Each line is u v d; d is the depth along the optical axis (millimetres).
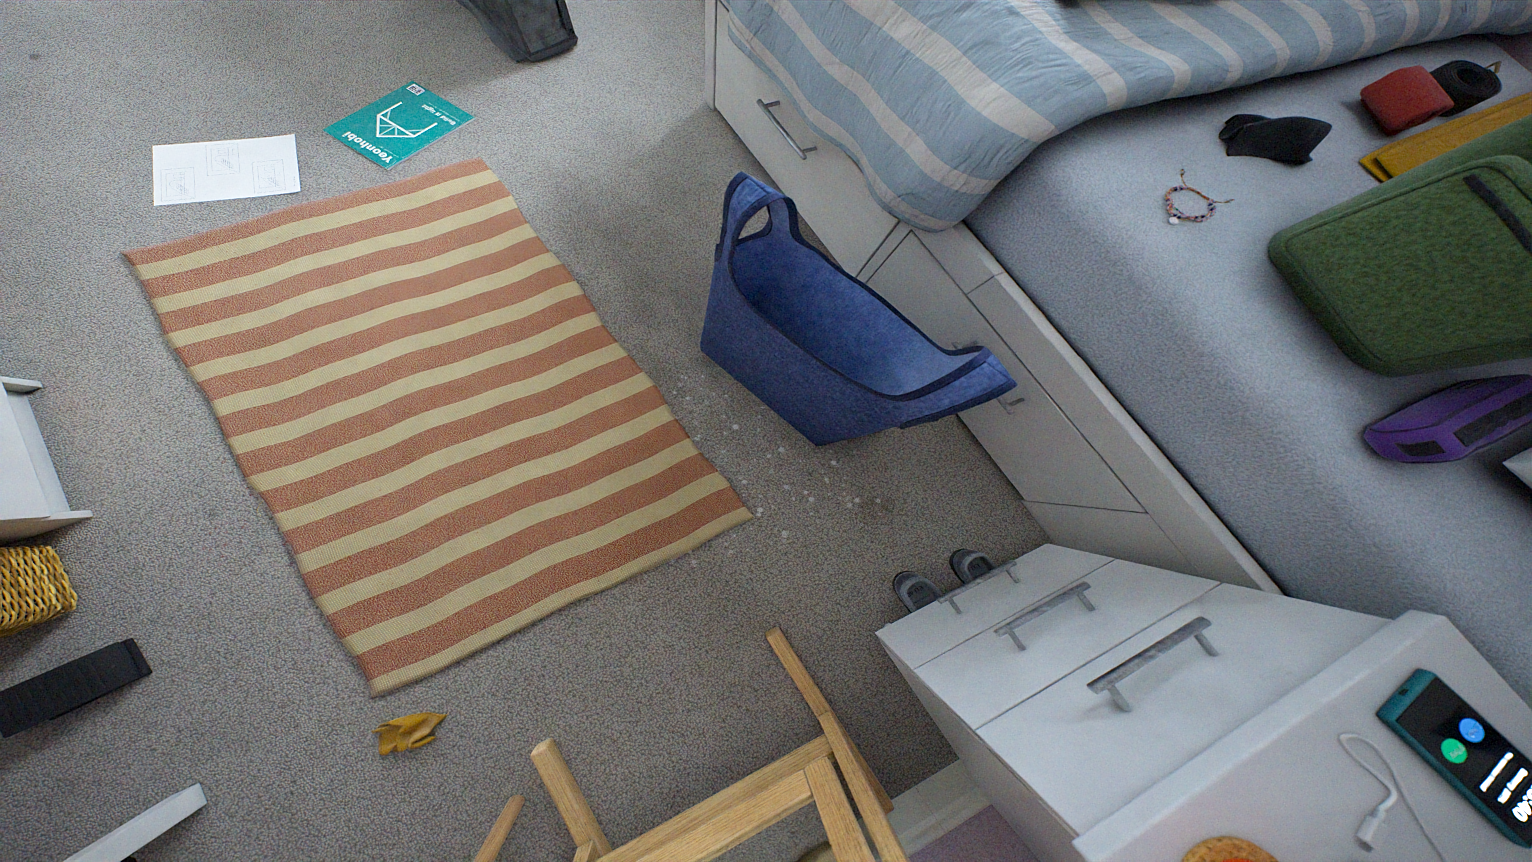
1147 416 631
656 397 951
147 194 968
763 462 950
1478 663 391
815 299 760
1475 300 376
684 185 1108
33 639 752
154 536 807
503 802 758
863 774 648
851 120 683
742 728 820
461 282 980
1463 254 372
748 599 878
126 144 993
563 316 980
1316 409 484
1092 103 487
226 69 1066
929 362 654
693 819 696
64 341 876
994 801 682
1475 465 476
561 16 1091
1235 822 340
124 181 971
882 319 685
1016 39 488
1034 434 816
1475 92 586
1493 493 469
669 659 837
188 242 938
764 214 1110
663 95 1173
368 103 1080
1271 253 516
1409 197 389
